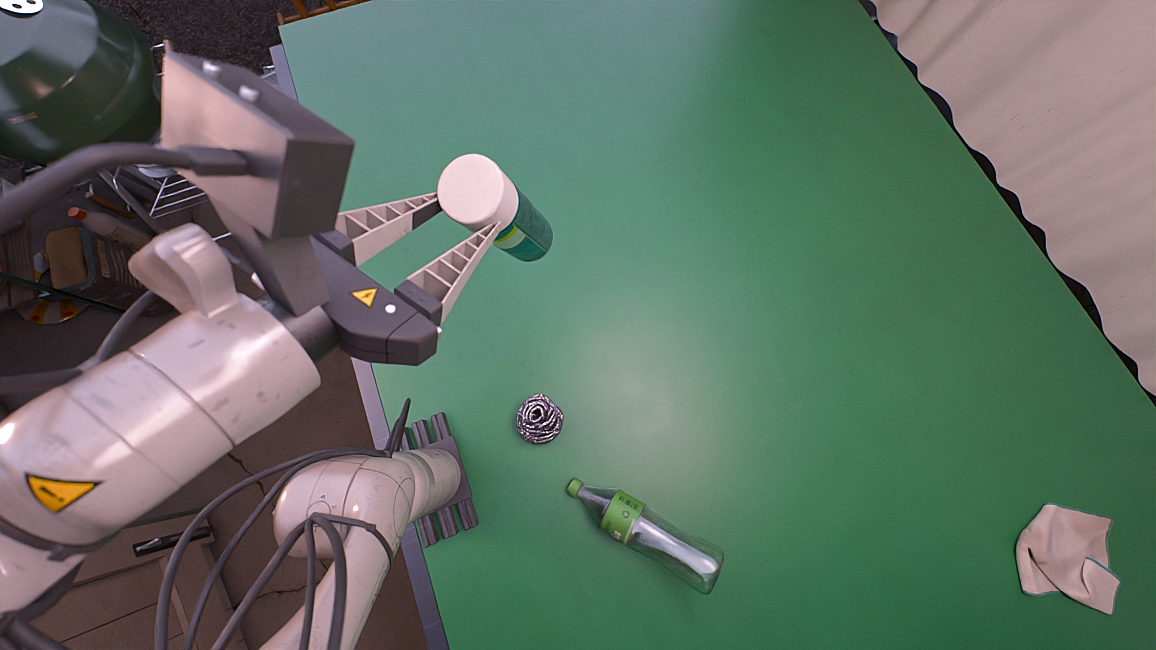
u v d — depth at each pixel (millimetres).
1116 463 730
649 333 781
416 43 948
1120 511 710
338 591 236
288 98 183
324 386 1615
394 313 275
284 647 282
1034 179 825
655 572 679
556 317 787
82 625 1023
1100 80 698
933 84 922
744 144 888
